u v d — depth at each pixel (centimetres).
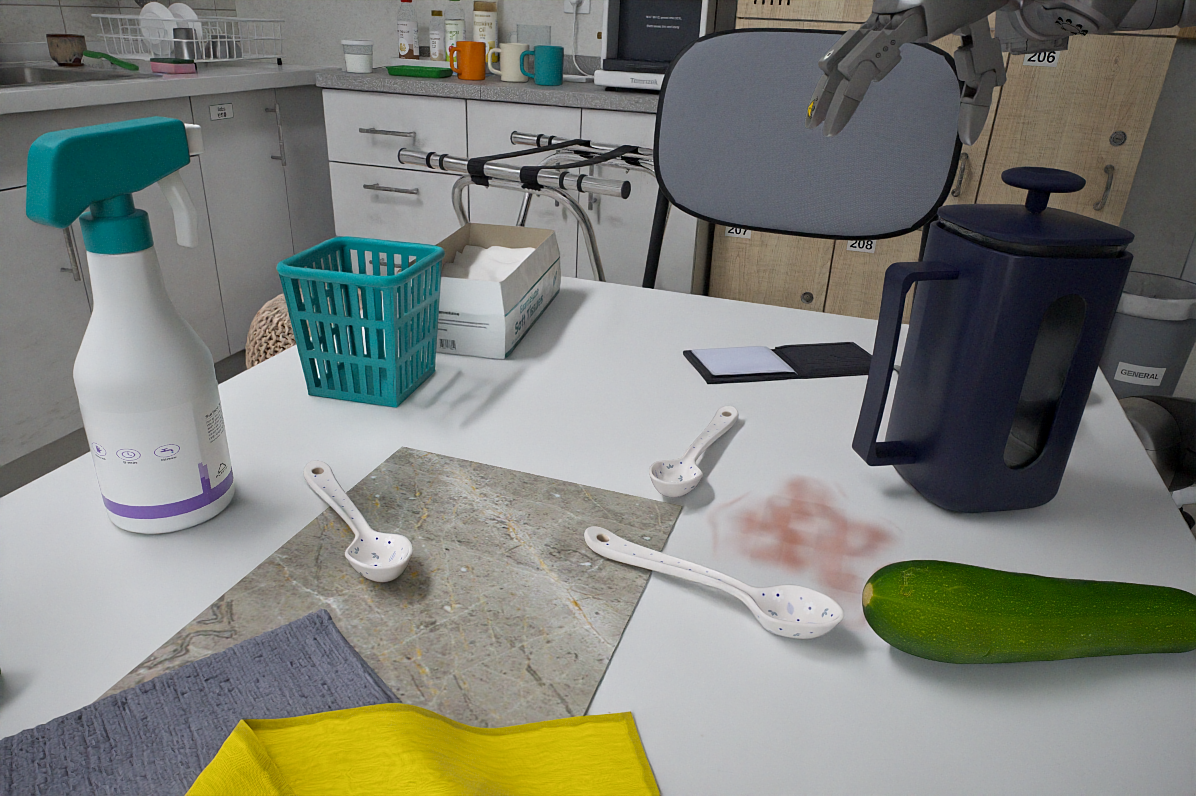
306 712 36.2
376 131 226.9
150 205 200.3
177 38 222.9
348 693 37.2
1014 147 196.1
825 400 73.2
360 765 33.5
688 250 215.8
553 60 218.3
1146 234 227.3
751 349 81.9
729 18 227.6
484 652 42.7
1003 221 50.5
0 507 53.1
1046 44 74.7
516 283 80.1
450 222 235.4
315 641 39.9
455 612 45.4
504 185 152.1
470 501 55.7
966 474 54.5
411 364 70.2
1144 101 184.4
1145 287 225.4
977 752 38.3
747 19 204.2
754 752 37.7
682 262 217.6
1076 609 42.0
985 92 65.1
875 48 61.0
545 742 37.4
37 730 34.0
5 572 47.3
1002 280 49.2
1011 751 38.4
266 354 215.6
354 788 32.6
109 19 229.2
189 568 48.2
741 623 45.8
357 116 231.9
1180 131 215.8
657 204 134.7
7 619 43.8
